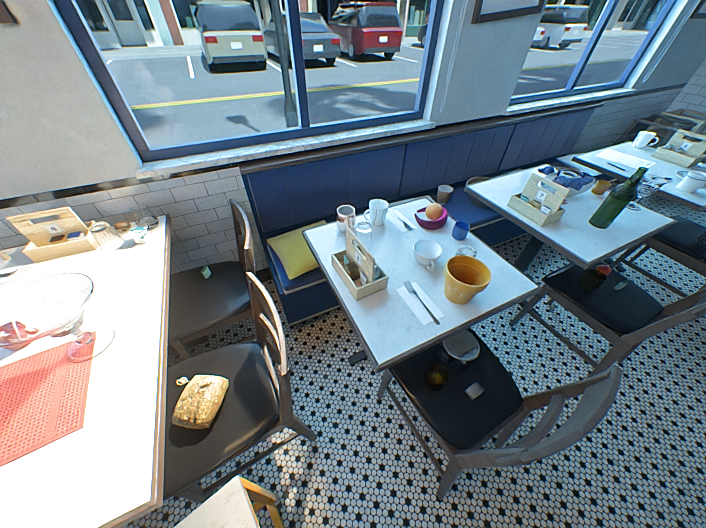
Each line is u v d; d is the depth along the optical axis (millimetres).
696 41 2381
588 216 1290
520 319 1725
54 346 782
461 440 866
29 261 1037
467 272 918
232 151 1319
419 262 1021
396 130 1579
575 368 1494
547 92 2078
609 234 1189
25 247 1096
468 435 875
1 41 815
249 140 1353
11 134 945
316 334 1636
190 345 1540
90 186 1139
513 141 2067
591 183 1352
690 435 1263
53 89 921
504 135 1980
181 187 1297
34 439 613
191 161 1232
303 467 1165
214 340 1601
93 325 834
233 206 1259
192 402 862
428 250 1068
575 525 1041
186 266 1584
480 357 1067
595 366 1307
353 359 1492
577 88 2189
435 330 830
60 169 1062
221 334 1631
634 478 1146
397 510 1068
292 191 1507
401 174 1803
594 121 2482
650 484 1132
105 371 730
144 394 688
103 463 584
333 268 1022
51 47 863
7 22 785
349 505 1078
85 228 1076
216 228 1513
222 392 921
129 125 1115
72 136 1016
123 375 723
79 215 1188
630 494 1108
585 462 1185
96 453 597
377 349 783
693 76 2726
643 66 2297
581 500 1094
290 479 1135
